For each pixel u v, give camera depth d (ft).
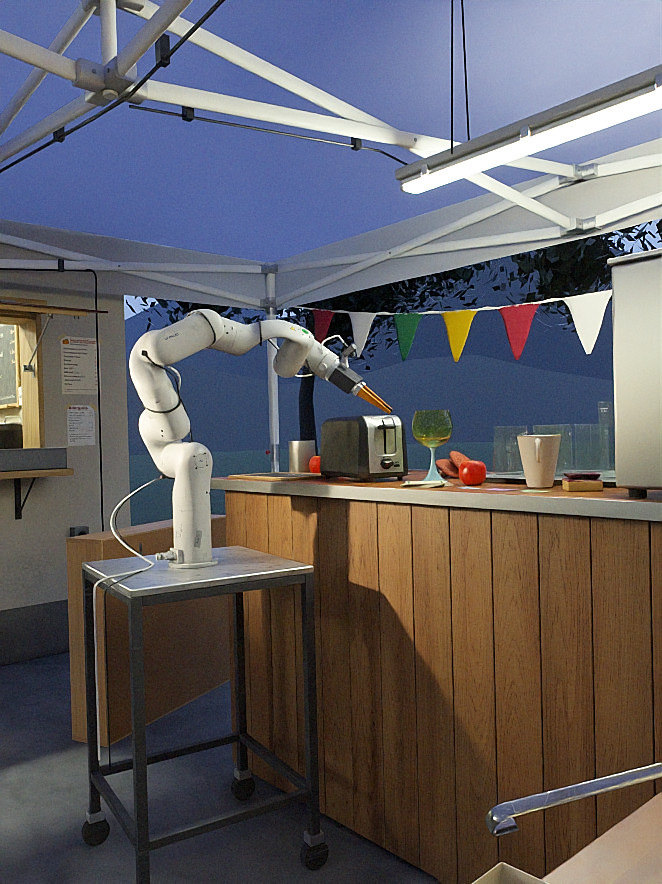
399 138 7.093
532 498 4.815
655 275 4.288
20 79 8.556
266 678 7.408
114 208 11.415
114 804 5.865
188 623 9.942
